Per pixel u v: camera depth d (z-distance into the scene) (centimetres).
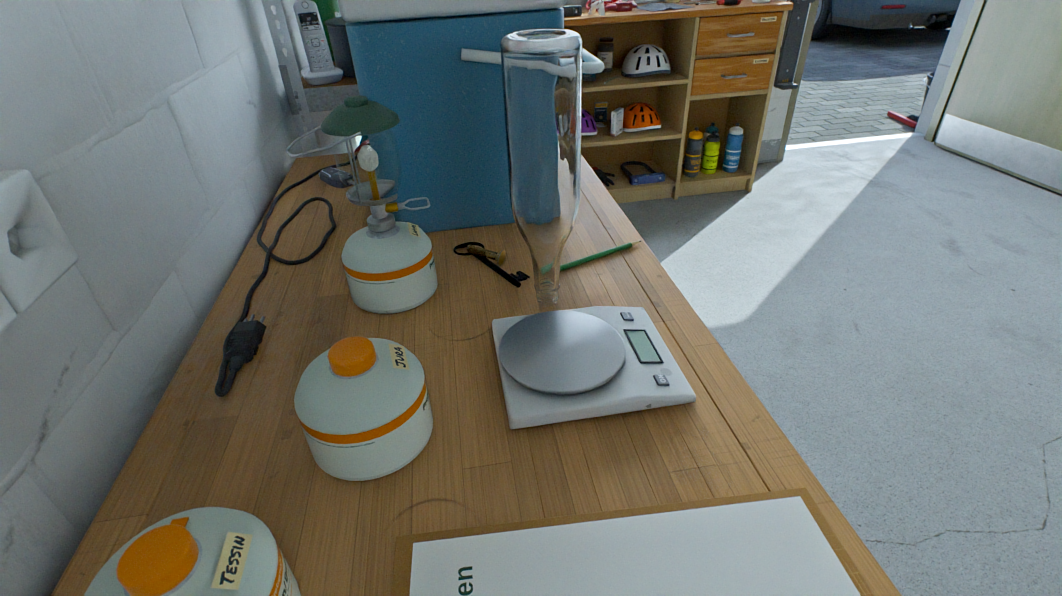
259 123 101.4
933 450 139.7
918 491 130.1
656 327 61.1
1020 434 142.6
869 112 375.9
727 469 44.9
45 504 42.2
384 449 43.9
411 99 71.8
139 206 59.7
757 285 205.7
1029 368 162.7
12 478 39.4
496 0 67.0
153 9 68.0
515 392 50.4
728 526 40.3
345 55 118.5
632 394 49.5
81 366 48.0
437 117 73.5
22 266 35.9
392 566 39.3
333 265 76.0
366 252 62.4
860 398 155.7
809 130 350.3
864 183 278.3
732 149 268.2
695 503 42.1
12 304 35.1
